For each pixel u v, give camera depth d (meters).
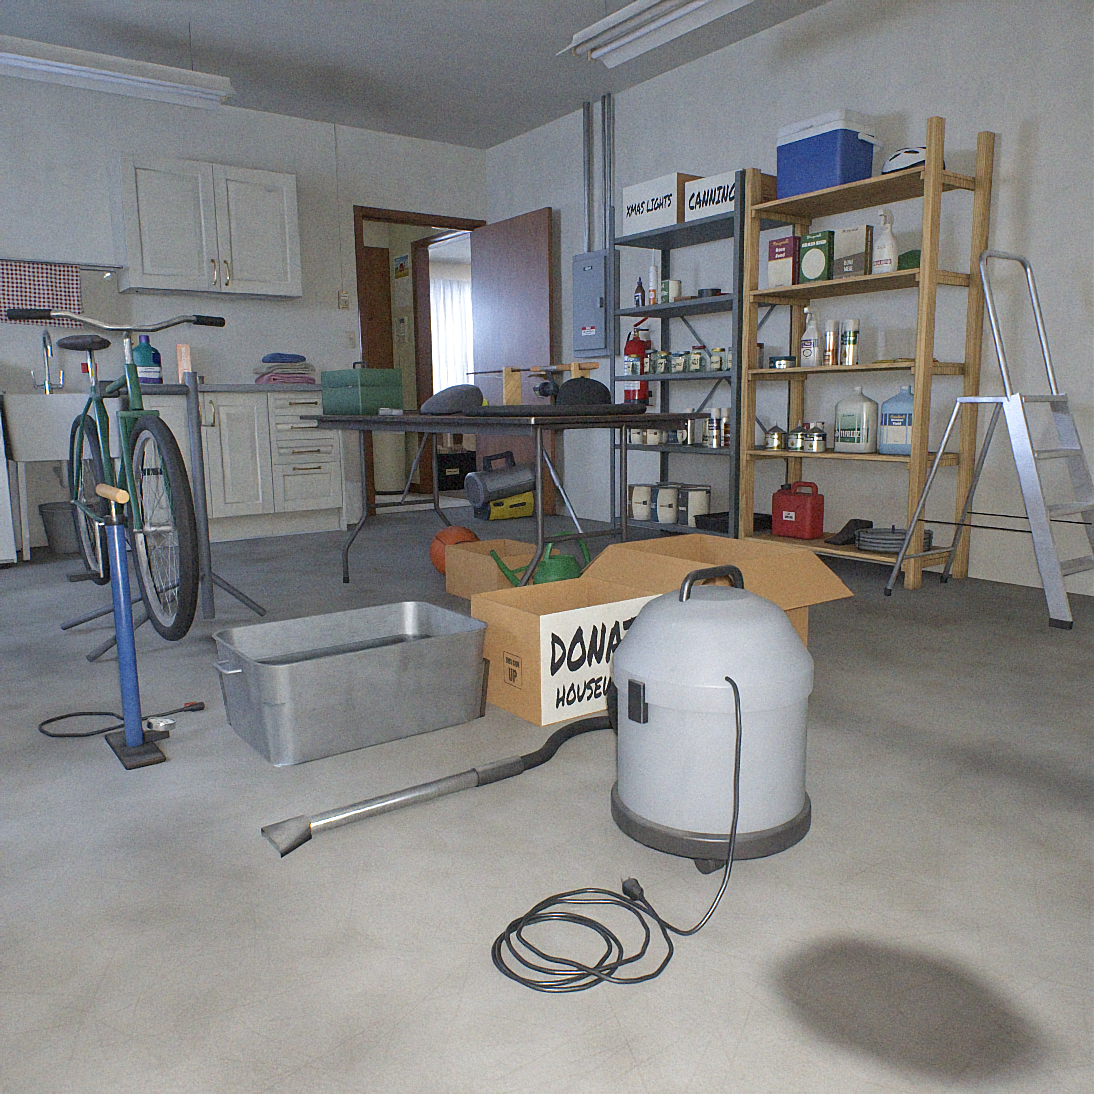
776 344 4.714
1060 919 1.386
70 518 4.986
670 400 5.389
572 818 1.745
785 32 4.467
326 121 5.936
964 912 1.408
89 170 5.206
